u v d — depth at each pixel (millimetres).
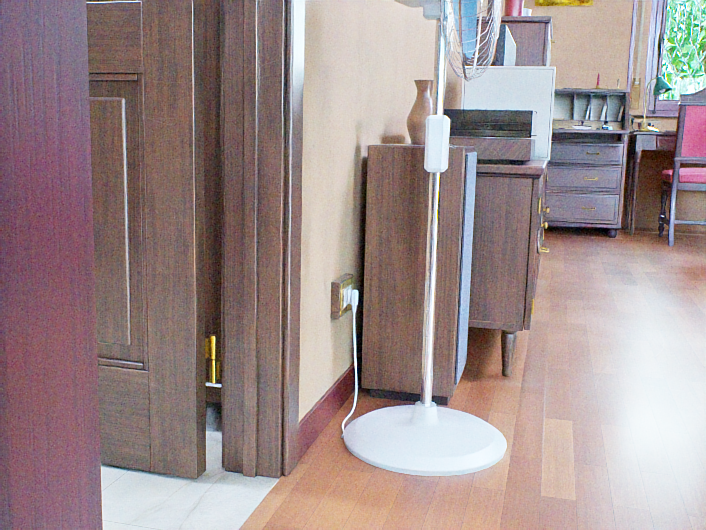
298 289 1592
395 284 2014
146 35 1451
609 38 5809
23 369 92
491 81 2742
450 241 1961
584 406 2074
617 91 5598
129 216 1536
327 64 1733
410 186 1964
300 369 1688
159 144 1478
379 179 1982
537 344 2677
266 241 1523
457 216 1946
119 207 1530
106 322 1580
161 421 1573
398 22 2438
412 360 2035
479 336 2764
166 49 1444
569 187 5557
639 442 1838
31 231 92
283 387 1578
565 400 2117
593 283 3815
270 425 1584
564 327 2924
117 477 1589
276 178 1498
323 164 1754
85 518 107
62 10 95
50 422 98
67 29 96
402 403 2063
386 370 2058
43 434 97
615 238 5532
